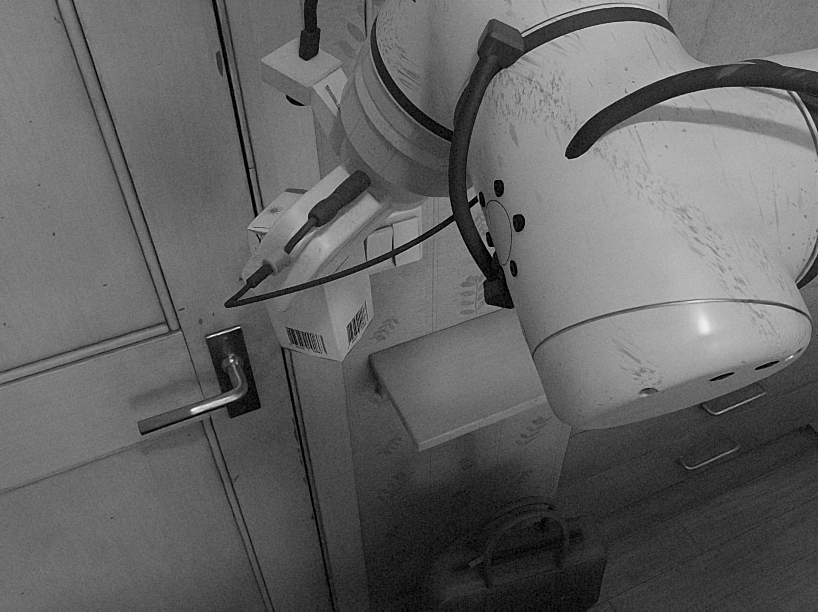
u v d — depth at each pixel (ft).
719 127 0.891
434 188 1.355
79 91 2.116
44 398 2.725
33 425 2.786
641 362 0.813
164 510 3.511
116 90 2.114
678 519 6.171
